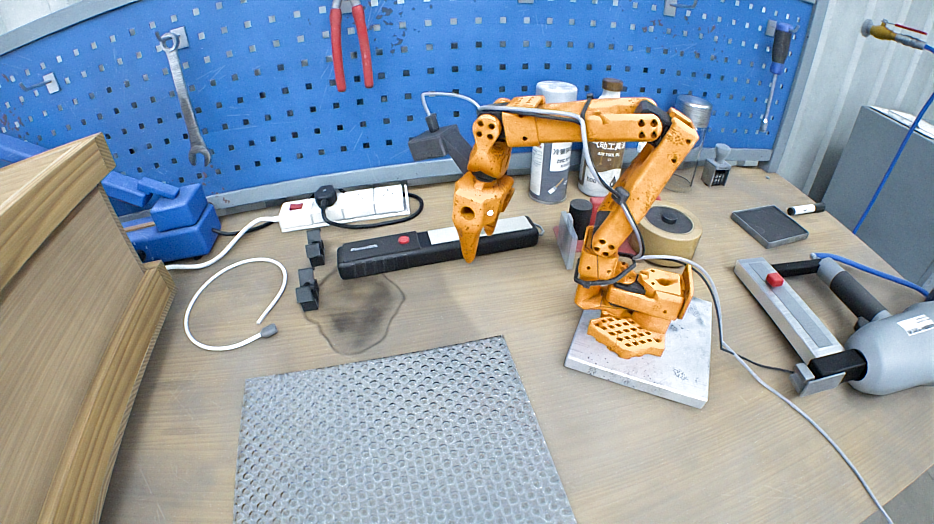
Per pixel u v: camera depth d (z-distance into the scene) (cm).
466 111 63.8
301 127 59.9
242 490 32.1
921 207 64.8
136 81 47.5
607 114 29.8
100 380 30.3
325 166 65.2
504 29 55.7
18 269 21.5
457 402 40.2
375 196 65.3
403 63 56.7
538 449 35.9
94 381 30.1
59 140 48.5
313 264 56.6
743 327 45.9
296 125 59.5
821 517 26.7
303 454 35.5
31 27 35.9
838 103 89.0
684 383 38.4
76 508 22.5
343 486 33.2
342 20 50.6
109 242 36.1
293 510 31.1
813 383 33.6
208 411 38.4
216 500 31.0
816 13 55.7
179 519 29.0
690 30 58.5
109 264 35.9
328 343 46.2
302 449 35.9
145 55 45.6
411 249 54.1
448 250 55.4
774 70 60.2
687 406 38.2
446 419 38.7
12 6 41.5
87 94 45.9
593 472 33.8
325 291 53.0
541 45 58.2
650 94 66.2
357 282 54.2
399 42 54.5
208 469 33.3
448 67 58.4
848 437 32.2
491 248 57.0
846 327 44.4
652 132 29.3
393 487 33.3
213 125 55.9
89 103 46.9
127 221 61.5
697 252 57.9
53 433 23.7
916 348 30.0
